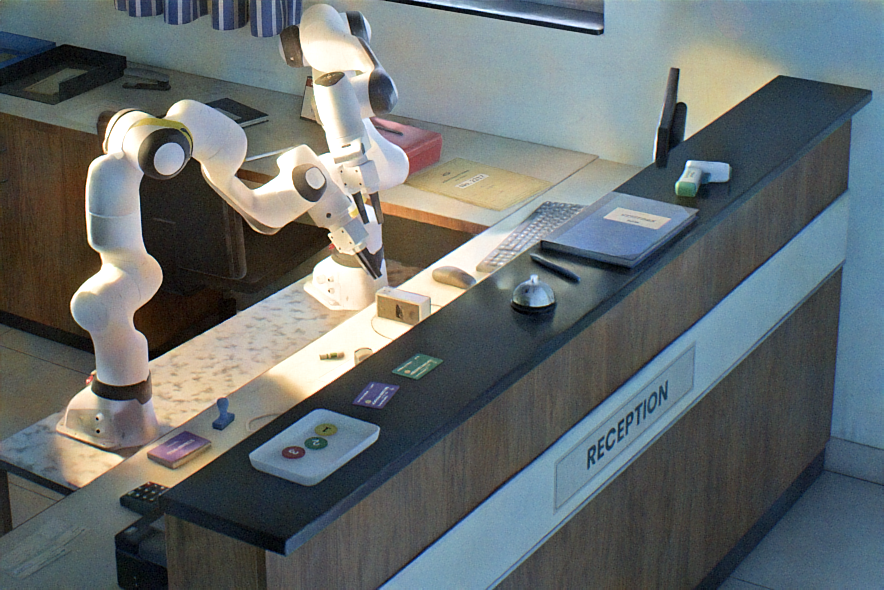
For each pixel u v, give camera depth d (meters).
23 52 6.396
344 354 4.238
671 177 4.274
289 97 5.876
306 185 4.272
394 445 3.205
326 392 3.395
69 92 5.942
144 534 3.361
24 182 5.905
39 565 3.470
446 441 3.388
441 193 5.084
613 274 3.806
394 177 4.750
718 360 4.322
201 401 4.377
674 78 4.754
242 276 5.335
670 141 4.525
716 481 4.441
